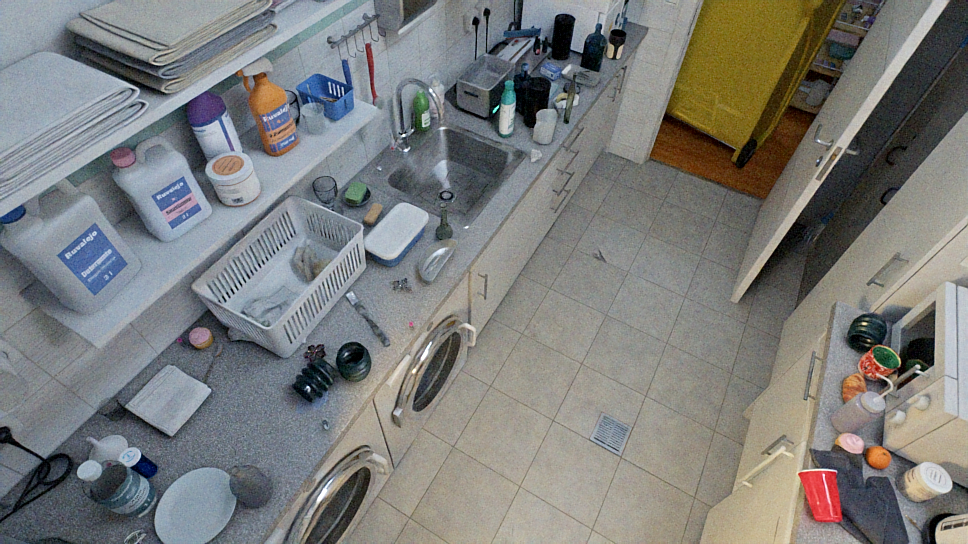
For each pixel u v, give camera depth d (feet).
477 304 7.628
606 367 8.686
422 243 6.306
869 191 8.318
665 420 8.156
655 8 9.499
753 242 9.894
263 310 5.424
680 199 11.232
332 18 5.499
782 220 8.068
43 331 4.148
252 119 5.113
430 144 7.631
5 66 3.259
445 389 8.170
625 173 11.682
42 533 4.259
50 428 4.550
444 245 6.246
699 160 12.056
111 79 3.119
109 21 3.322
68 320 3.732
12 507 4.369
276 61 5.083
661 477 7.618
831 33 13.259
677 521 7.258
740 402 8.389
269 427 4.860
